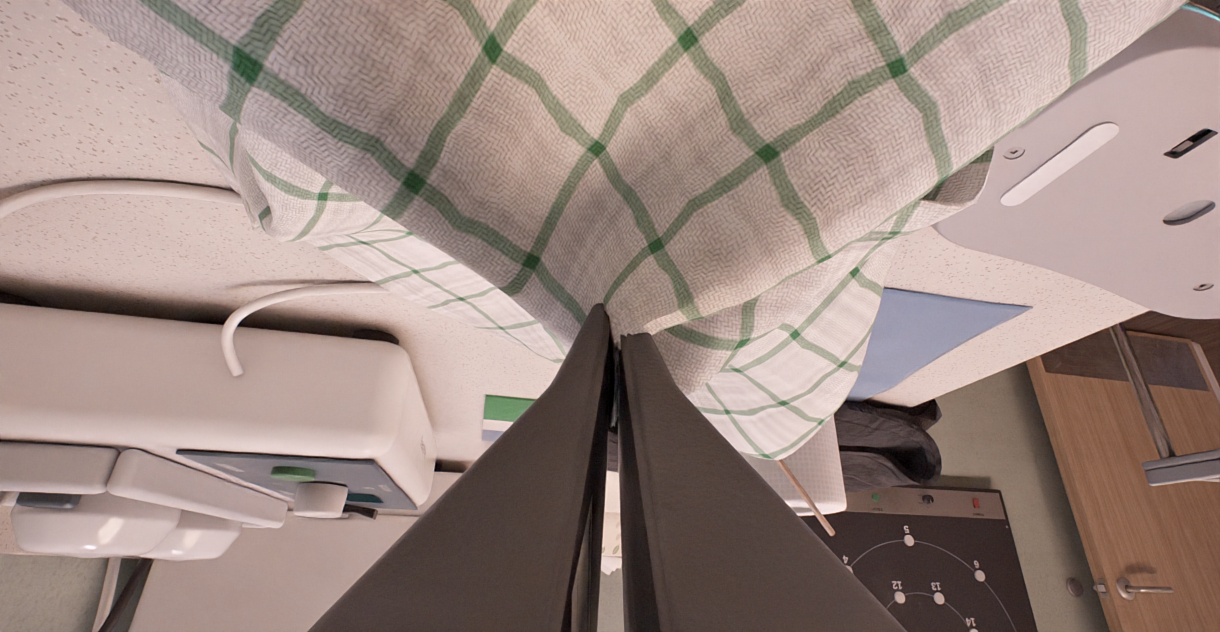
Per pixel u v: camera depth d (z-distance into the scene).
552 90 0.082
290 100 0.068
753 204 0.086
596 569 0.078
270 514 0.359
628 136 0.090
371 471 0.251
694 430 0.064
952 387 0.314
